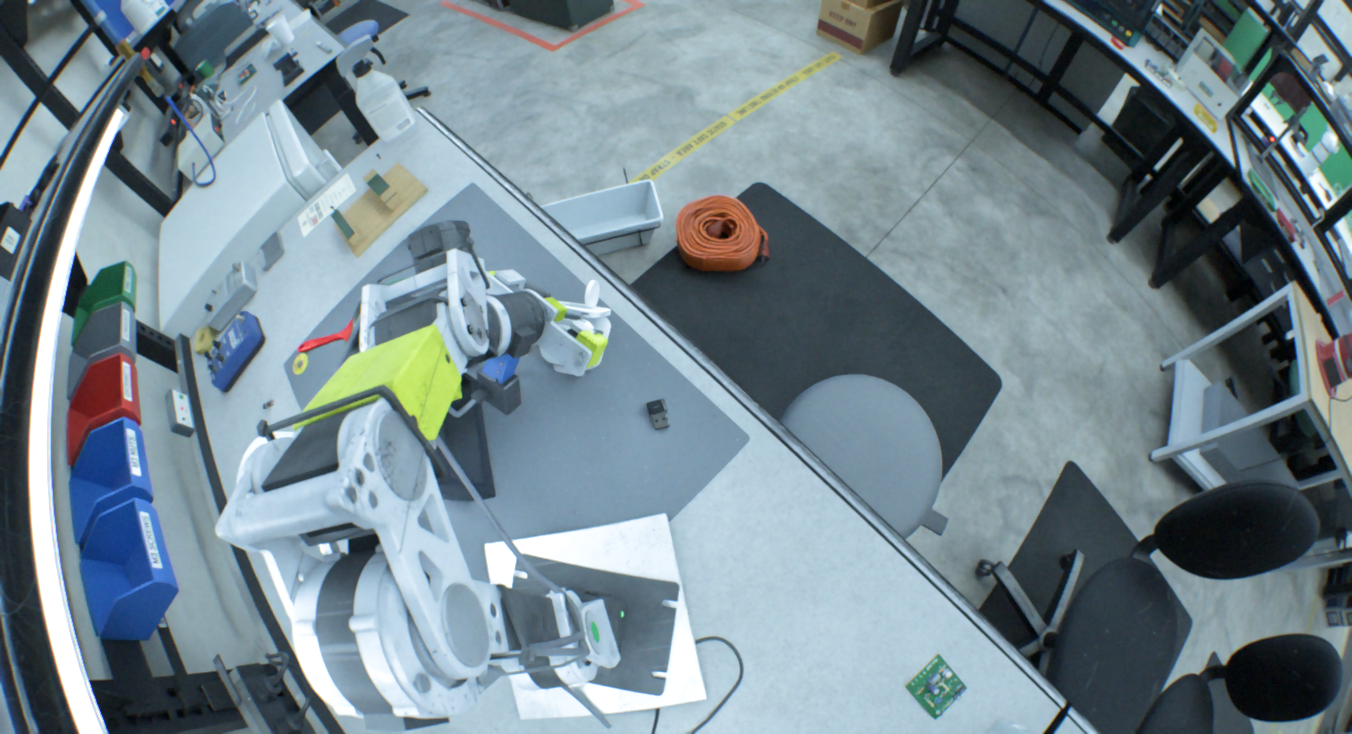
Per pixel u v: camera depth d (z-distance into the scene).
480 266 0.329
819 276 1.473
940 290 1.439
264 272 0.678
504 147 1.780
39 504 0.061
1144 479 1.139
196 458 0.519
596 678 0.371
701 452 0.523
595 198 1.466
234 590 0.536
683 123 1.757
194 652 0.360
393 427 0.161
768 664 0.439
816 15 2.074
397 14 2.521
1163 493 1.107
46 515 0.063
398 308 0.275
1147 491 1.122
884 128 1.718
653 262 1.525
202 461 0.516
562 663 0.279
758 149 1.686
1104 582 0.671
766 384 1.358
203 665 0.360
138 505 0.255
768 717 0.416
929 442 0.791
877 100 1.787
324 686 0.122
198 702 0.240
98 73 0.551
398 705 0.126
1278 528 0.311
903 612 0.446
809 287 1.460
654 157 1.695
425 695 0.129
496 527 0.335
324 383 0.582
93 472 0.258
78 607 0.193
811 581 0.468
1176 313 1.353
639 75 1.898
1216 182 1.052
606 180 1.666
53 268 0.098
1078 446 1.215
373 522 0.132
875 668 0.426
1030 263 1.464
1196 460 0.994
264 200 0.701
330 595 0.136
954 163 1.644
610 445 0.532
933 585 0.453
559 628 0.287
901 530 0.745
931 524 0.840
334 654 0.123
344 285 0.643
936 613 0.441
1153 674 0.543
